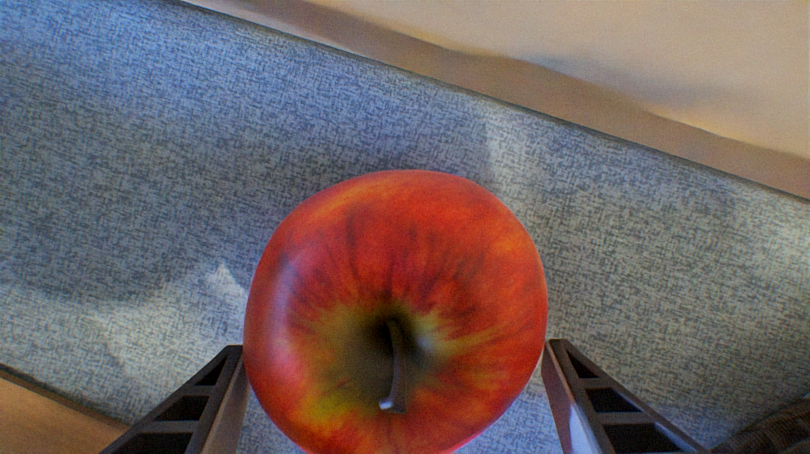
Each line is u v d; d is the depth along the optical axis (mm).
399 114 166
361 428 111
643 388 170
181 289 172
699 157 244
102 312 173
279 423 119
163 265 171
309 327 112
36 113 169
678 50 134
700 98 164
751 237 166
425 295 111
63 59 168
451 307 111
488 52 187
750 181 173
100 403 175
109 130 169
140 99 168
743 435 162
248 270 171
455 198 118
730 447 161
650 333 168
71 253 172
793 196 172
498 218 120
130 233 171
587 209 167
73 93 169
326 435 113
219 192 169
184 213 170
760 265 166
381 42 221
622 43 141
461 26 169
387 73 168
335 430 111
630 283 168
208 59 167
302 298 113
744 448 159
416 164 167
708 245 166
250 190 169
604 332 169
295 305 113
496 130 166
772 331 167
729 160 231
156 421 113
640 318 168
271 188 169
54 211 171
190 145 169
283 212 169
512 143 166
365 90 166
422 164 167
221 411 117
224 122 168
